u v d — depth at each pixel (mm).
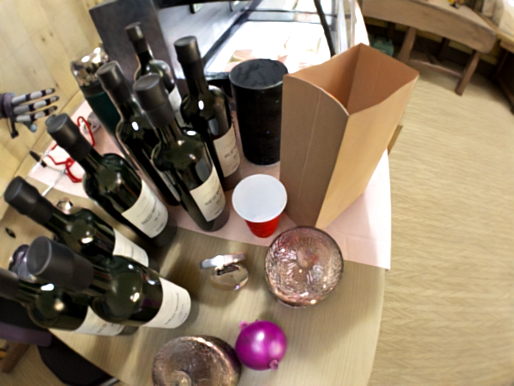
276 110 395
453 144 1389
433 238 1072
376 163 347
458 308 853
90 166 257
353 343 321
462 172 1261
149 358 331
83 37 1850
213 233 448
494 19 1102
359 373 292
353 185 347
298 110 258
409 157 1362
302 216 401
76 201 521
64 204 367
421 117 1548
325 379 296
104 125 404
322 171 279
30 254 127
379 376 771
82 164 249
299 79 228
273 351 277
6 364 709
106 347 339
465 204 1142
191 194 330
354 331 331
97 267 182
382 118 224
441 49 1906
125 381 306
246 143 476
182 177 296
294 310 363
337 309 355
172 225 435
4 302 532
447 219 1114
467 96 1682
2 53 1078
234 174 462
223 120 351
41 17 1297
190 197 336
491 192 1152
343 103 355
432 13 1209
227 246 433
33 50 1367
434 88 1743
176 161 279
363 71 300
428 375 716
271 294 381
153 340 348
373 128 225
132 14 419
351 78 318
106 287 185
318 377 299
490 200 1125
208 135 357
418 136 1450
